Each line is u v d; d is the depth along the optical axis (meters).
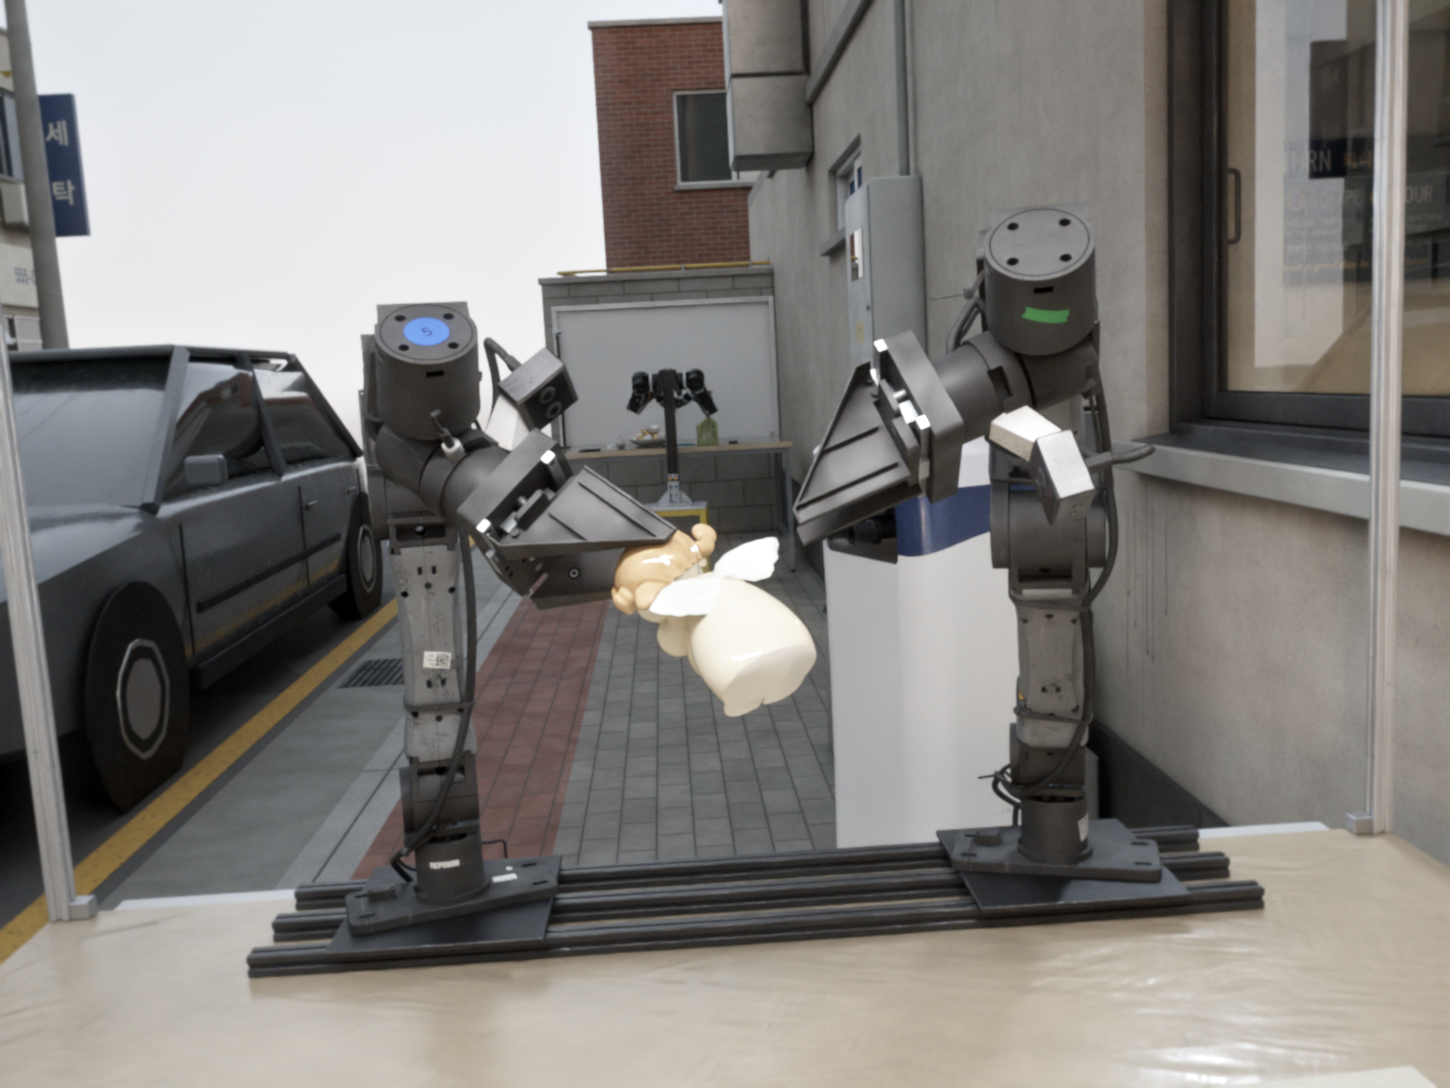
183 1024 1.007
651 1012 0.988
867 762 2.055
